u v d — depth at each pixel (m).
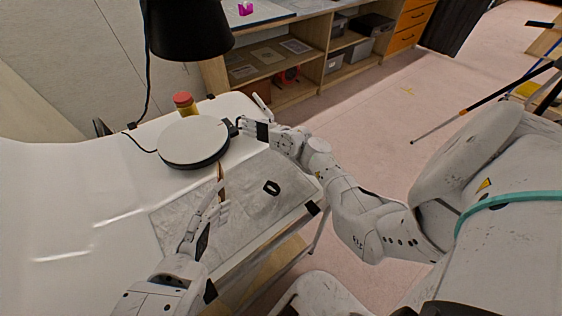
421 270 1.206
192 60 0.418
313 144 0.590
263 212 0.613
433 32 2.961
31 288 0.416
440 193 0.185
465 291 0.085
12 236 0.458
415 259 0.301
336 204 0.467
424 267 1.216
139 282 0.314
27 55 1.193
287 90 2.141
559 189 0.094
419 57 2.998
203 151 0.693
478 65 2.892
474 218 0.115
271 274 0.988
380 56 2.715
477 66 2.871
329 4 1.649
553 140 0.145
